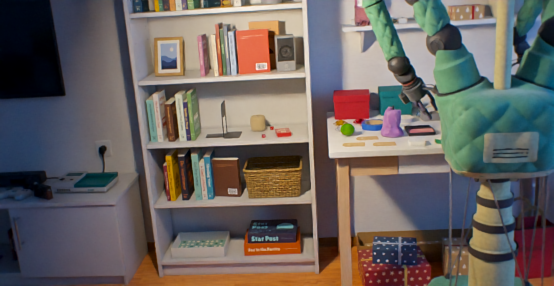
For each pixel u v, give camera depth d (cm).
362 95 274.4
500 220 206.9
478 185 304.3
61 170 319.2
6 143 317.0
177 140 283.2
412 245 274.0
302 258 288.8
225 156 306.4
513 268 212.7
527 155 187.6
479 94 191.3
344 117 279.0
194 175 285.6
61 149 315.7
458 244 276.3
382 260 272.8
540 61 192.3
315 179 300.6
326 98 297.1
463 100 190.8
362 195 310.6
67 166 318.3
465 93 194.1
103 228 282.3
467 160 191.1
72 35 297.4
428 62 288.2
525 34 234.5
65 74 303.6
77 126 311.3
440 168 232.5
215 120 301.2
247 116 299.3
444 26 196.1
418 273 268.4
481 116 186.6
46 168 319.5
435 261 294.5
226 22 286.5
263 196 285.7
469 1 278.7
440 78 199.5
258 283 285.6
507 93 189.7
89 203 277.8
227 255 297.1
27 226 285.1
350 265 246.9
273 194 284.8
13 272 296.5
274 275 292.2
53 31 291.4
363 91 282.7
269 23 275.4
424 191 307.4
